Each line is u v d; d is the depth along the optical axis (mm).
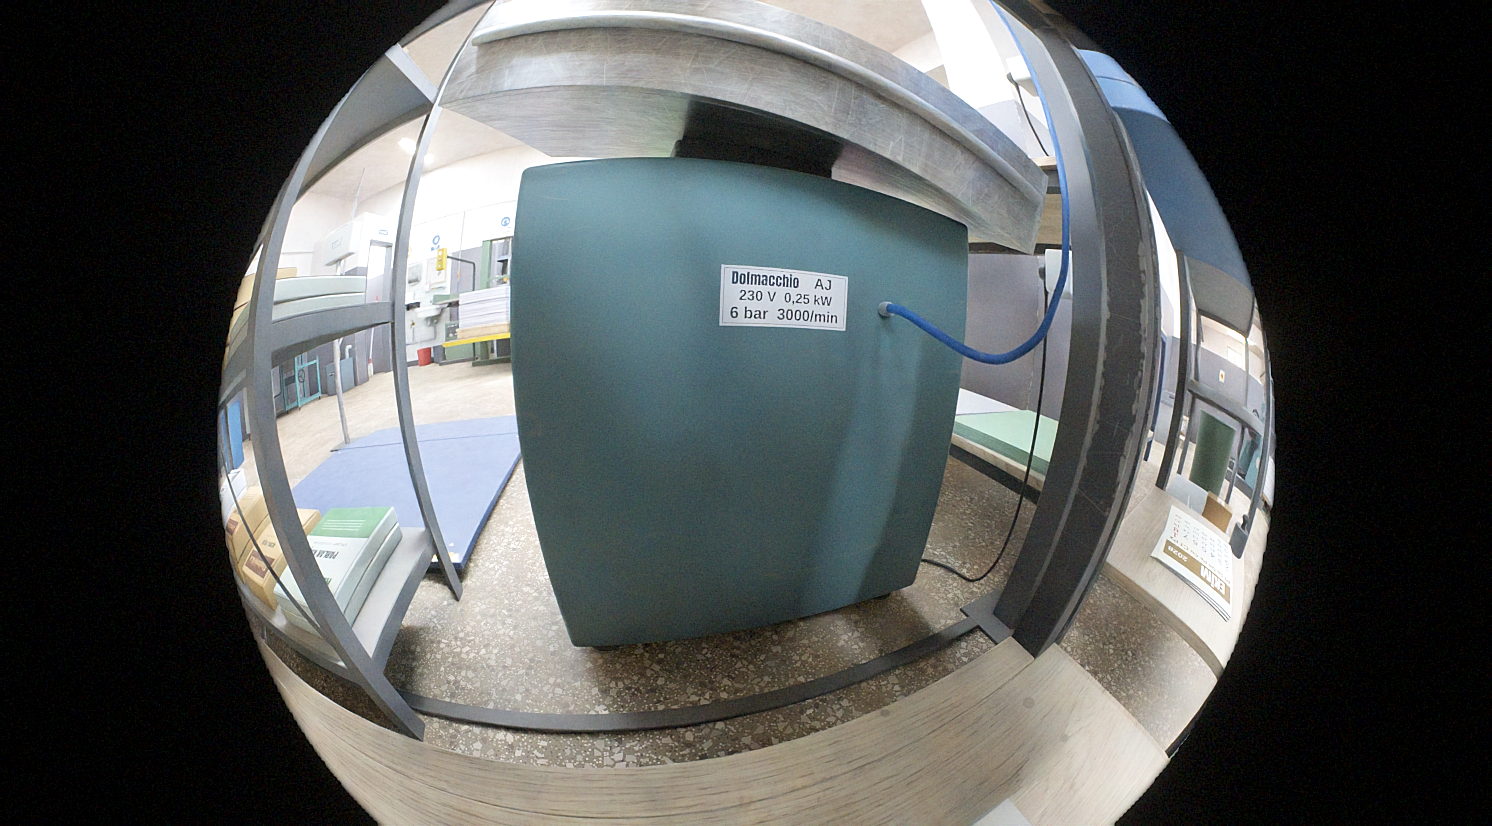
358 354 2952
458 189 3565
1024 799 102
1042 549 481
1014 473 644
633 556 459
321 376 2649
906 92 255
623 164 309
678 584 491
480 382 2591
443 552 524
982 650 504
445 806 78
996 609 569
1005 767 137
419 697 301
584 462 404
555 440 386
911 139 310
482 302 2670
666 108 301
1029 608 250
